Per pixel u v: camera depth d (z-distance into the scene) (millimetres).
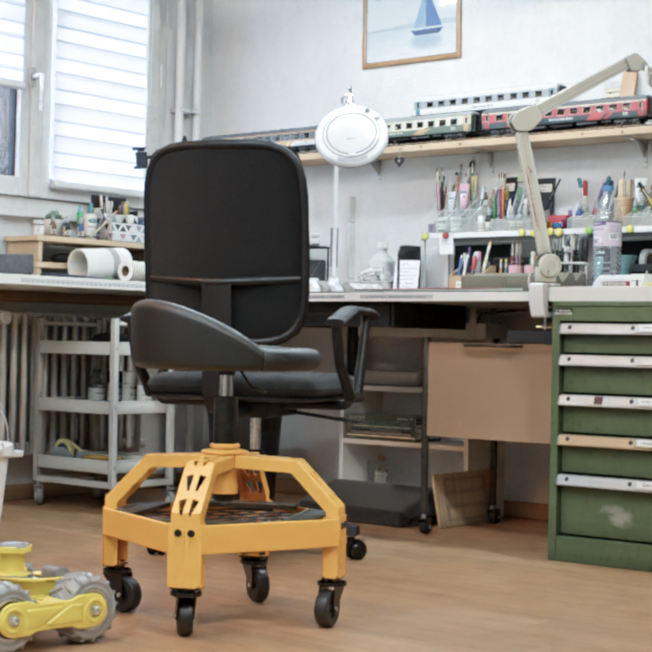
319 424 5654
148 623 3068
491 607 3337
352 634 2999
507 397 4404
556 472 4086
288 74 5787
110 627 2879
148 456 3163
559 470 4095
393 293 4490
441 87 5327
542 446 5035
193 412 5895
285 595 3444
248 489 3401
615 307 3981
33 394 5227
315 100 5698
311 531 3031
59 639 2884
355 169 5568
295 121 5760
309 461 5681
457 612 3268
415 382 5111
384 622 3135
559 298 4101
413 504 4782
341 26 5624
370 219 5519
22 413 5191
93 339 5230
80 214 5422
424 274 5146
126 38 5634
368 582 3654
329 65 5658
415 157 5377
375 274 5183
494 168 5179
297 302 3827
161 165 3896
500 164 5163
